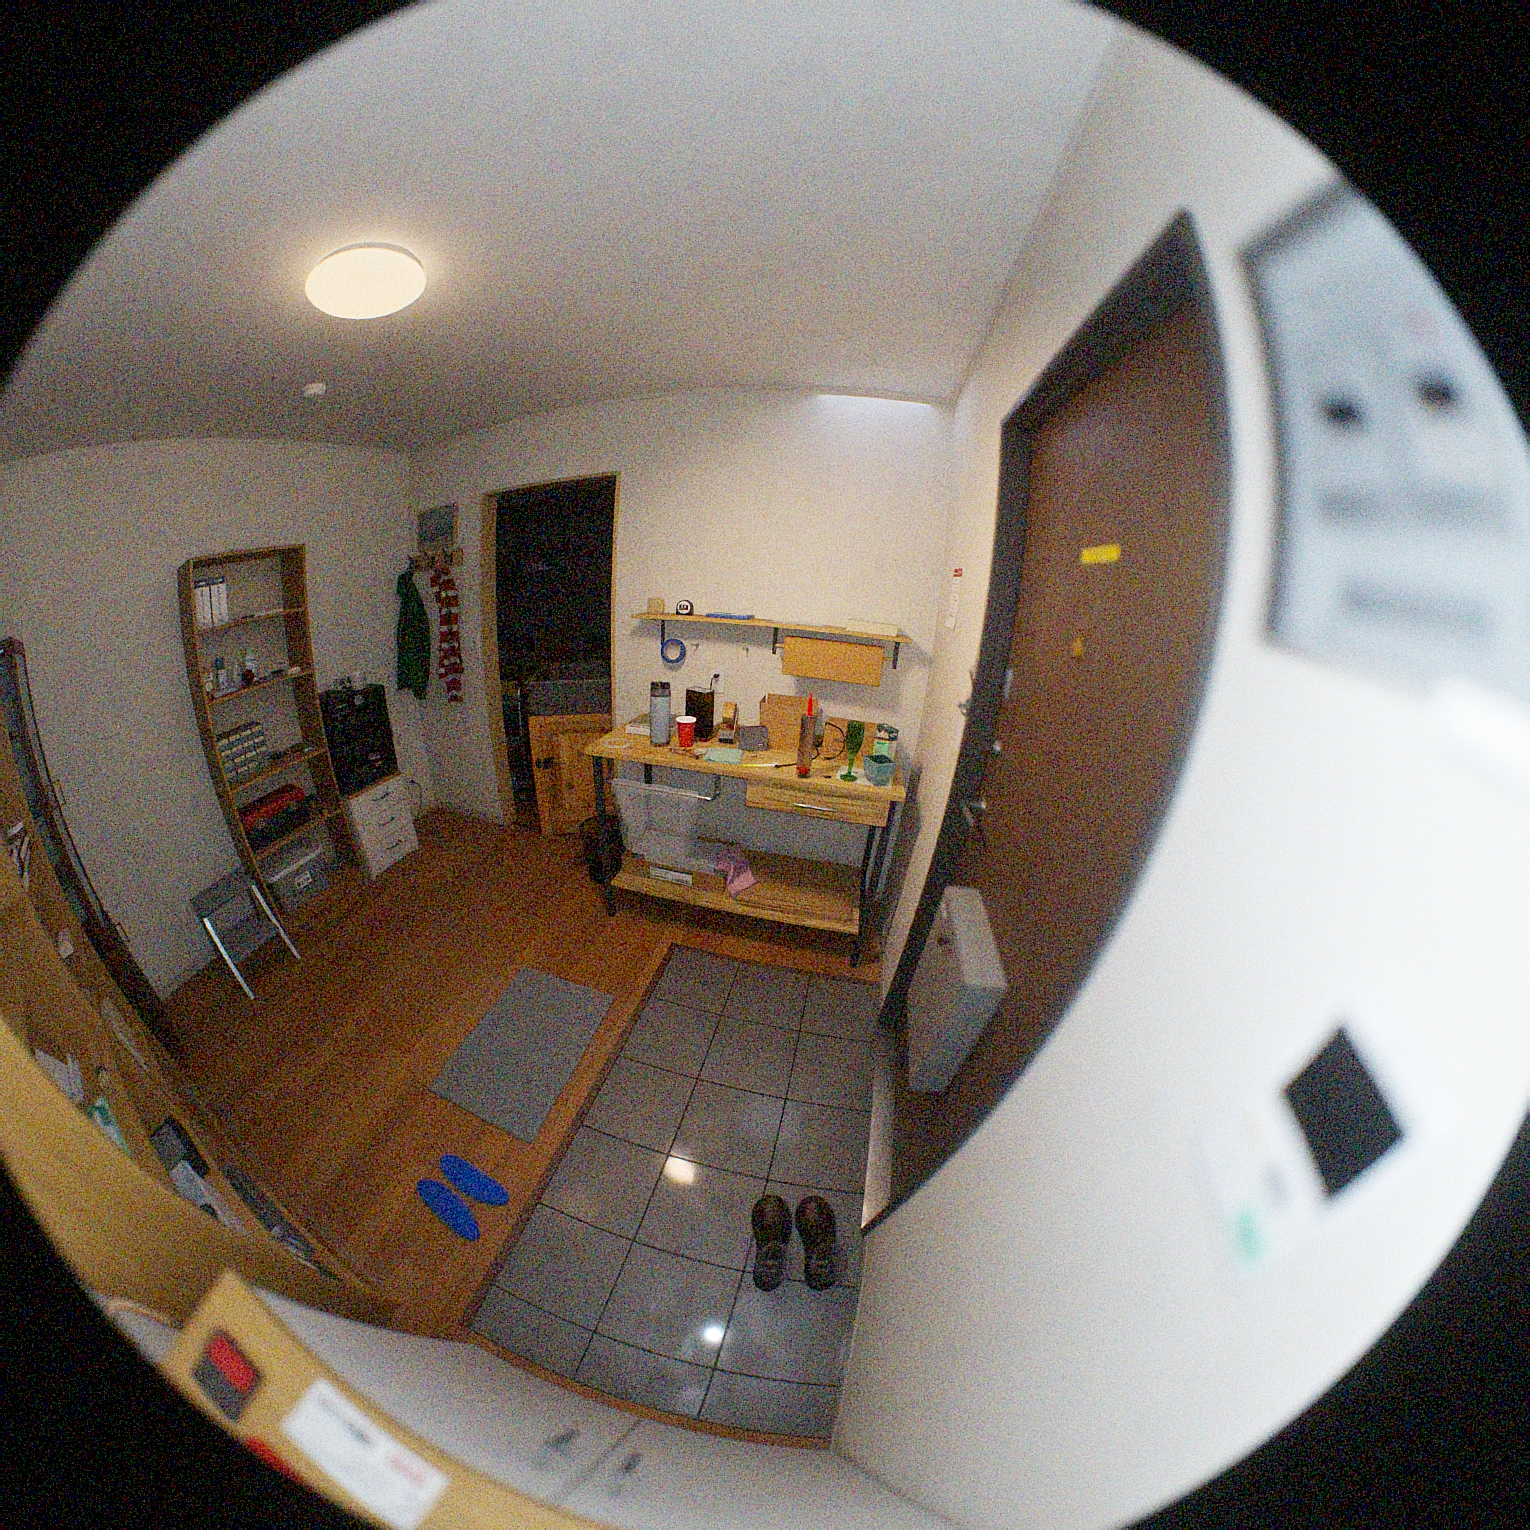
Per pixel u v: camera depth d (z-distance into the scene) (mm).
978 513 1138
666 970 1813
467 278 612
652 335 1113
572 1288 640
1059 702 730
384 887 2001
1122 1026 322
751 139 295
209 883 1199
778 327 1059
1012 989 717
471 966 1659
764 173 391
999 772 1029
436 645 2382
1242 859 223
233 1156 446
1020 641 954
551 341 1070
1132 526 464
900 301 820
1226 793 253
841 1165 1067
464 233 435
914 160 300
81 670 470
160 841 935
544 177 334
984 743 1125
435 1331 395
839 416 1547
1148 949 320
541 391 1486
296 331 496
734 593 1933
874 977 1834
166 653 893
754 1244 830
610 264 693
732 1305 657
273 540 1305
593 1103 1208
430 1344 254
